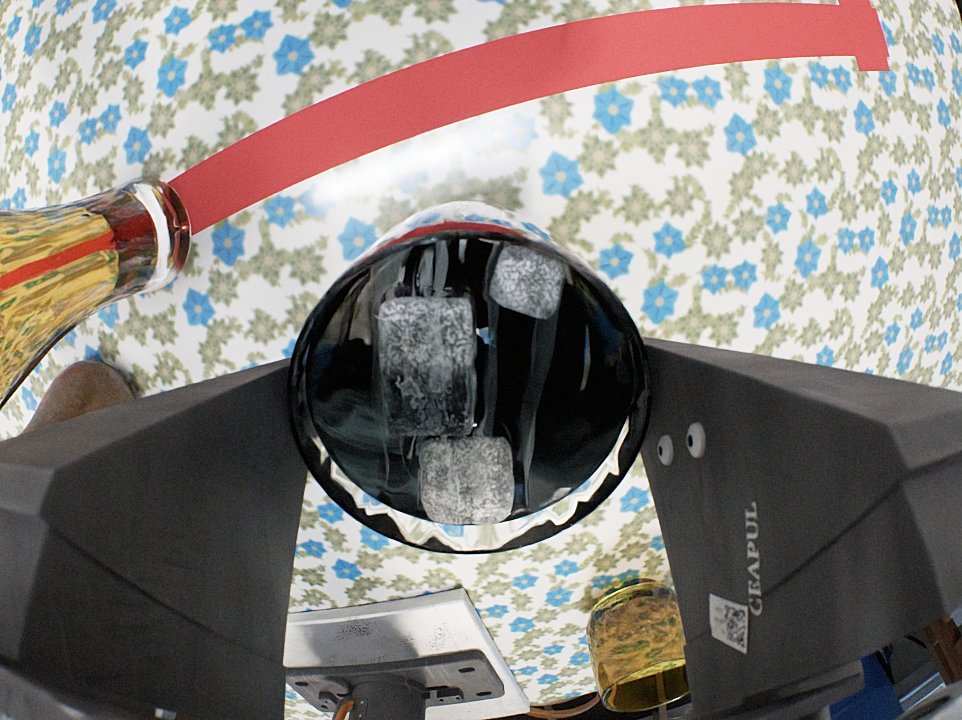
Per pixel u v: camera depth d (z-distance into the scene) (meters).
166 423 0.054
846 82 0.190
